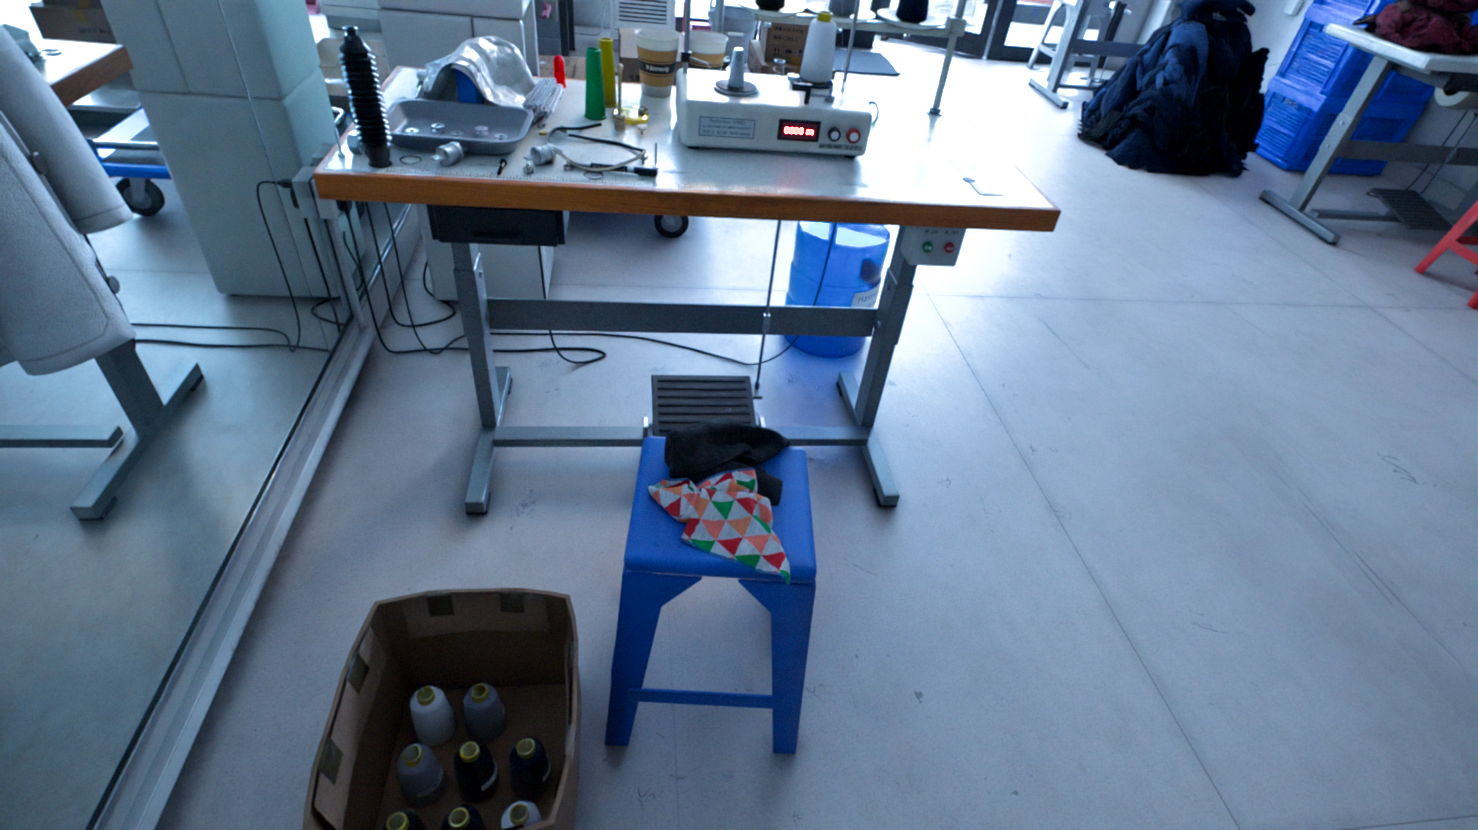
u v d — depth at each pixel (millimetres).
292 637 1366
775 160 1331
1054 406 2173
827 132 1328
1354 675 1549
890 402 2106
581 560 1570
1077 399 2213
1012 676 1463
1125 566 1718
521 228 1196
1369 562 1811
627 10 4351
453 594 1172
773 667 1153
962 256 2865
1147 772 1339
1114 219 3304
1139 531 1812
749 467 1139
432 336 2117
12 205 631
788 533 1078
